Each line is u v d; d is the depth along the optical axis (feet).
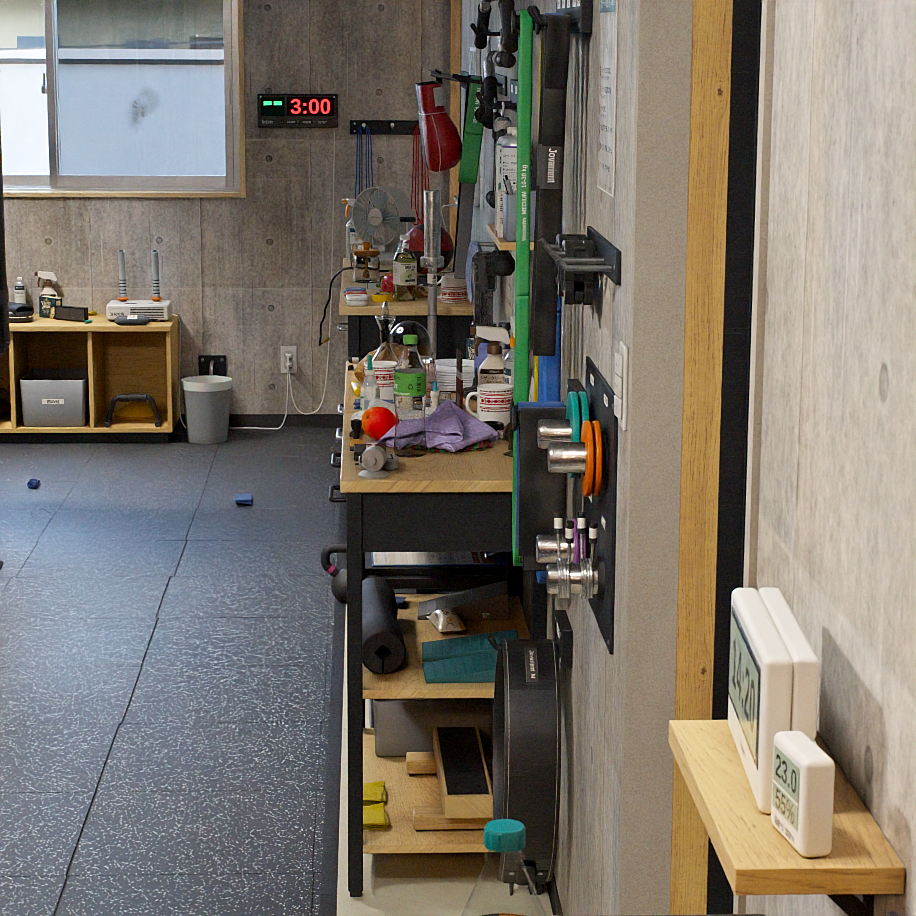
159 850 15.054
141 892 14.319
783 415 6.360
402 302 22.541
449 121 24.947
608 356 10.901
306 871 14.691
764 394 6.660
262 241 30.698
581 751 12.321
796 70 6.157
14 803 15.956
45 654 19.776
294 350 30.998
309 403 31.174
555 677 12.819
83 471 28.022
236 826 15.517
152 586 22.224
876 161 5.200
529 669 12.843
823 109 5.797
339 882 14.504
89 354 29.637
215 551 23.739
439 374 17.069
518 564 13.069
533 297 12.200
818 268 5.865
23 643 20.128
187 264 30.714
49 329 29.495
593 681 11.663
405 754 15.907
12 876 14.584
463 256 20.048
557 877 13.886
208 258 30.711
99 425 30.048
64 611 21.247
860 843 5.064
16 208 30.457
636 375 9.743
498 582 15.999
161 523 25.079
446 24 30.232
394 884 14.475
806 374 6.028
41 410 29.836
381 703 15.811
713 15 9.453
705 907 10.250
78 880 14.516
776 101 6.455
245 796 16.127
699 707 10.059
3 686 18.804
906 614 4.925
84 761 16.882
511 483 13.742
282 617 21.072
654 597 9.945
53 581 22.404
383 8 30.152
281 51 30.203
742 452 9.833
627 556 9.924
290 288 30.844
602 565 10.918
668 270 9.658
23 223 30.502
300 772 16.657
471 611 15.657
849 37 5.486
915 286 4.836
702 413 9.791
